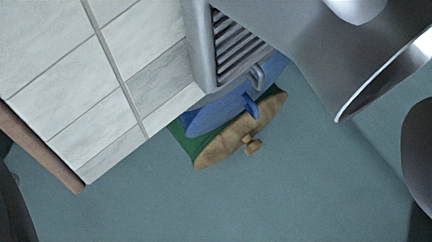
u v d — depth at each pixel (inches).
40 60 17.32
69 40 17.48
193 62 23.08
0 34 15.22
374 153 81.51
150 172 81.61
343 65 11.11
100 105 22.10
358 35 10.91
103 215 80.82
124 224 80.60
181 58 23.42
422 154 5.54
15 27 15.40
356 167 81.26
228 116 67.38
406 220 80.07
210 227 80.36
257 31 12.09
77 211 80.96
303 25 11.35
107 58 19.73
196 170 81.55
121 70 21.02
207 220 80.51
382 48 10.77
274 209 80.59
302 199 80.73
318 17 11.18
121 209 80.91
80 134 22.94
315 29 11.27
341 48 11.07
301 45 11.57
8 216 2.84
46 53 17.24
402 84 63.74
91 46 18.52
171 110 27.07
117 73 21.00
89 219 80.77
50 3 15.56
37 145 21.29
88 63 19.20
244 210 80.63
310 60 11.55
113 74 20.87
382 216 80.20
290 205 80.63
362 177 81.04
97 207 81.00
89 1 16.60
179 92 26.01
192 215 80.64
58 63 18.06
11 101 18.01
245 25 12.23
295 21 11.38
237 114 69.87
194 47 21.44
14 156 82.23
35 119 19.81
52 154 22.80
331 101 11.58
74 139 22.94
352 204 80.51
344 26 11.00
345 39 11.01
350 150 81.62
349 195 80.70
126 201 81.06
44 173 81.81
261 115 73.73
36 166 81.97
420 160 5.57
